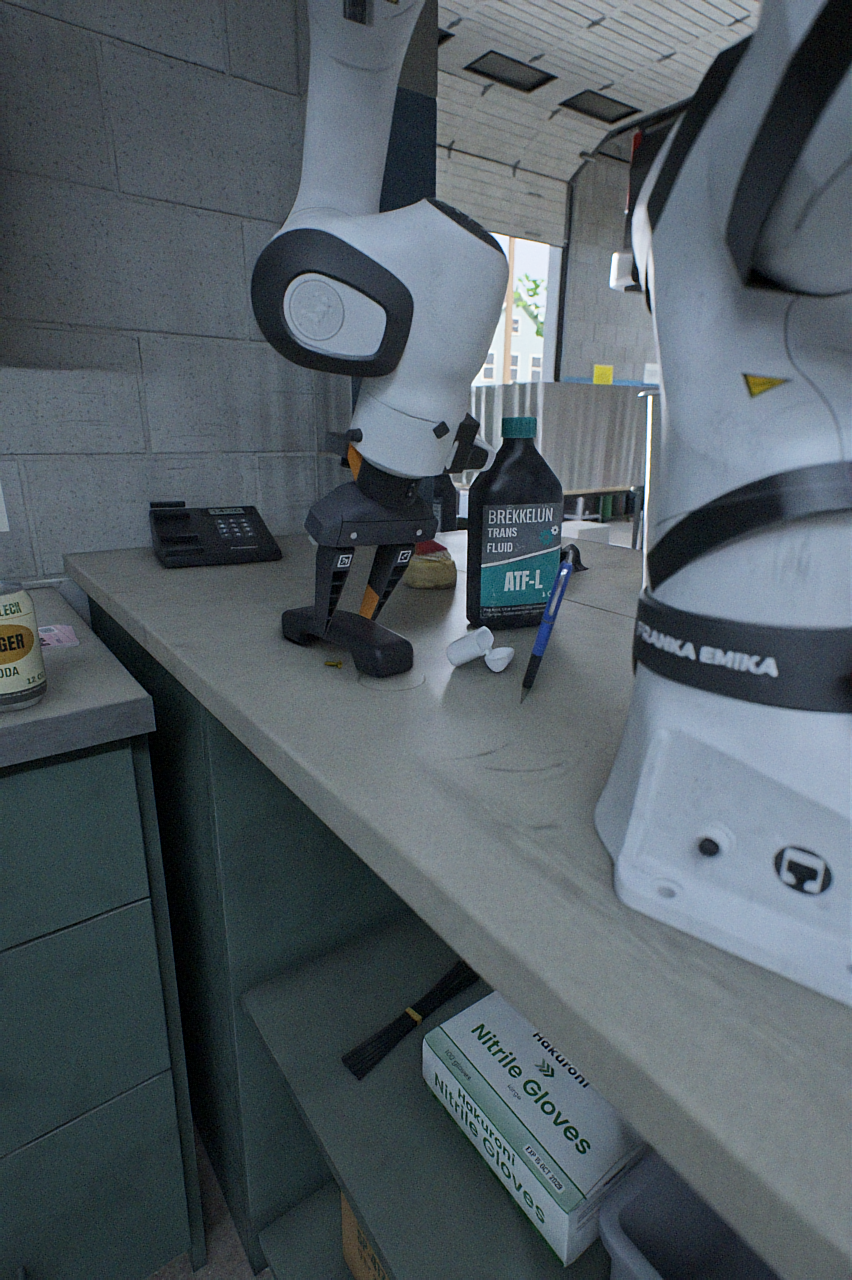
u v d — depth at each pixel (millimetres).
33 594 1153
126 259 1160
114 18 1078
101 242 1135
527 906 337
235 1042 900
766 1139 231
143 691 746
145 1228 936
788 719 305
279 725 534
